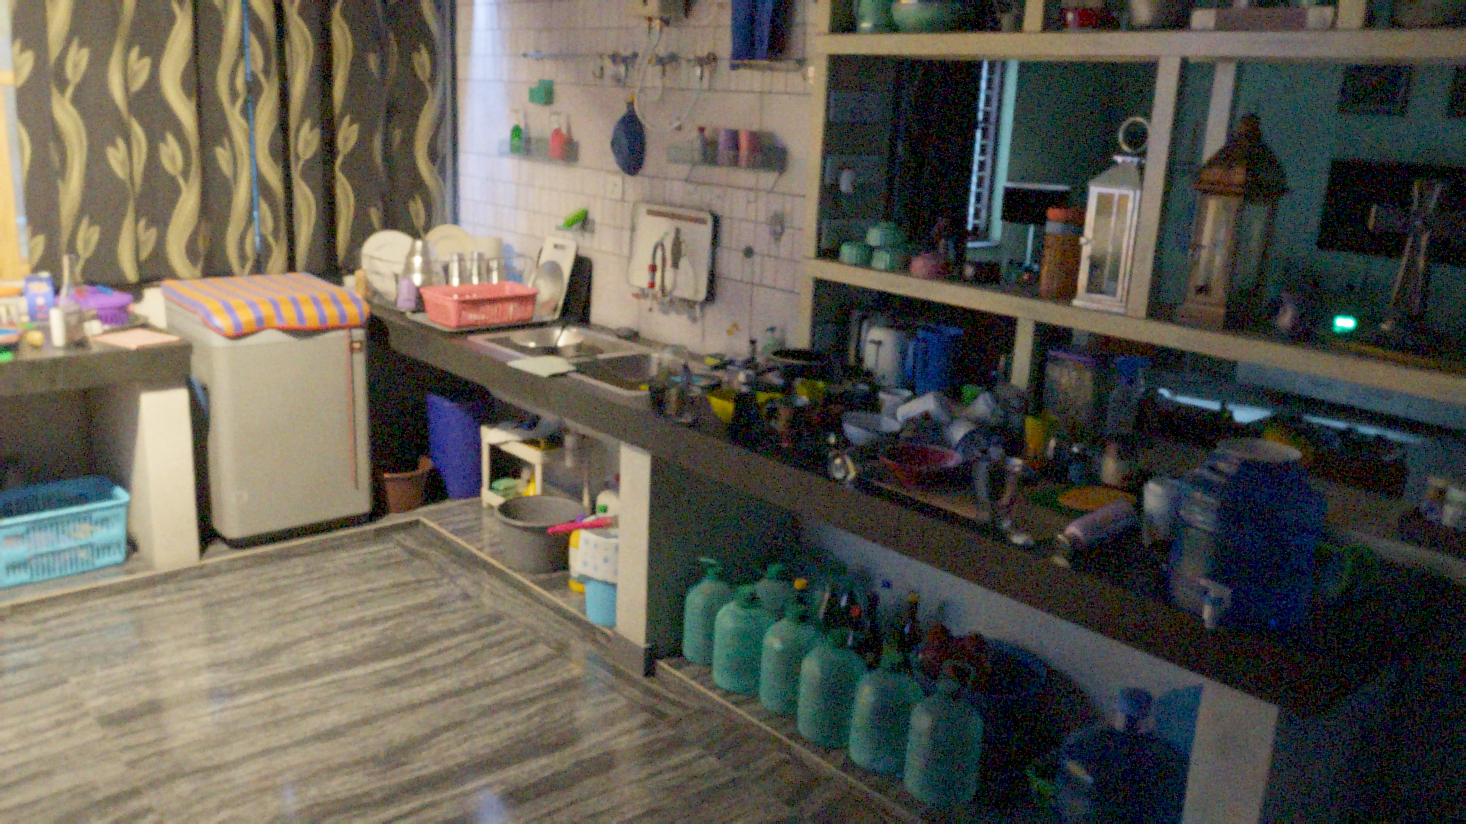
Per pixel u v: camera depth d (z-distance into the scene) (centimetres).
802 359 355.7
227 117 443.0
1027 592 240.1
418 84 487.0
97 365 371.4
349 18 463.7
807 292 359.8
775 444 306.1
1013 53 294.2
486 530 449.6
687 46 392.0
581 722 326.1
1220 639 210.0
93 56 407.1
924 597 346.3
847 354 365.0
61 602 379.9
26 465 432.3
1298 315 258.1
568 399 358.4
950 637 309.1
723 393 330.2
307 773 296.0
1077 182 838.1
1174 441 308.1
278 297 413.9
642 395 349.2
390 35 480.0
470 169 508.4
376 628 376.1
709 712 334.6
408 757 305.1
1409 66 693.8
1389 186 705.9
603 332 437.6
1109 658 301.8
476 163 503.9
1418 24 230.3
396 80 486.6
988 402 307.6
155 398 388.1
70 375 366.9
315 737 312.3
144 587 396.2
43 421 432.8
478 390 488.3
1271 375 741.3
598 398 346.3
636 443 335.0
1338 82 725.7
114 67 411.2
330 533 439.2
